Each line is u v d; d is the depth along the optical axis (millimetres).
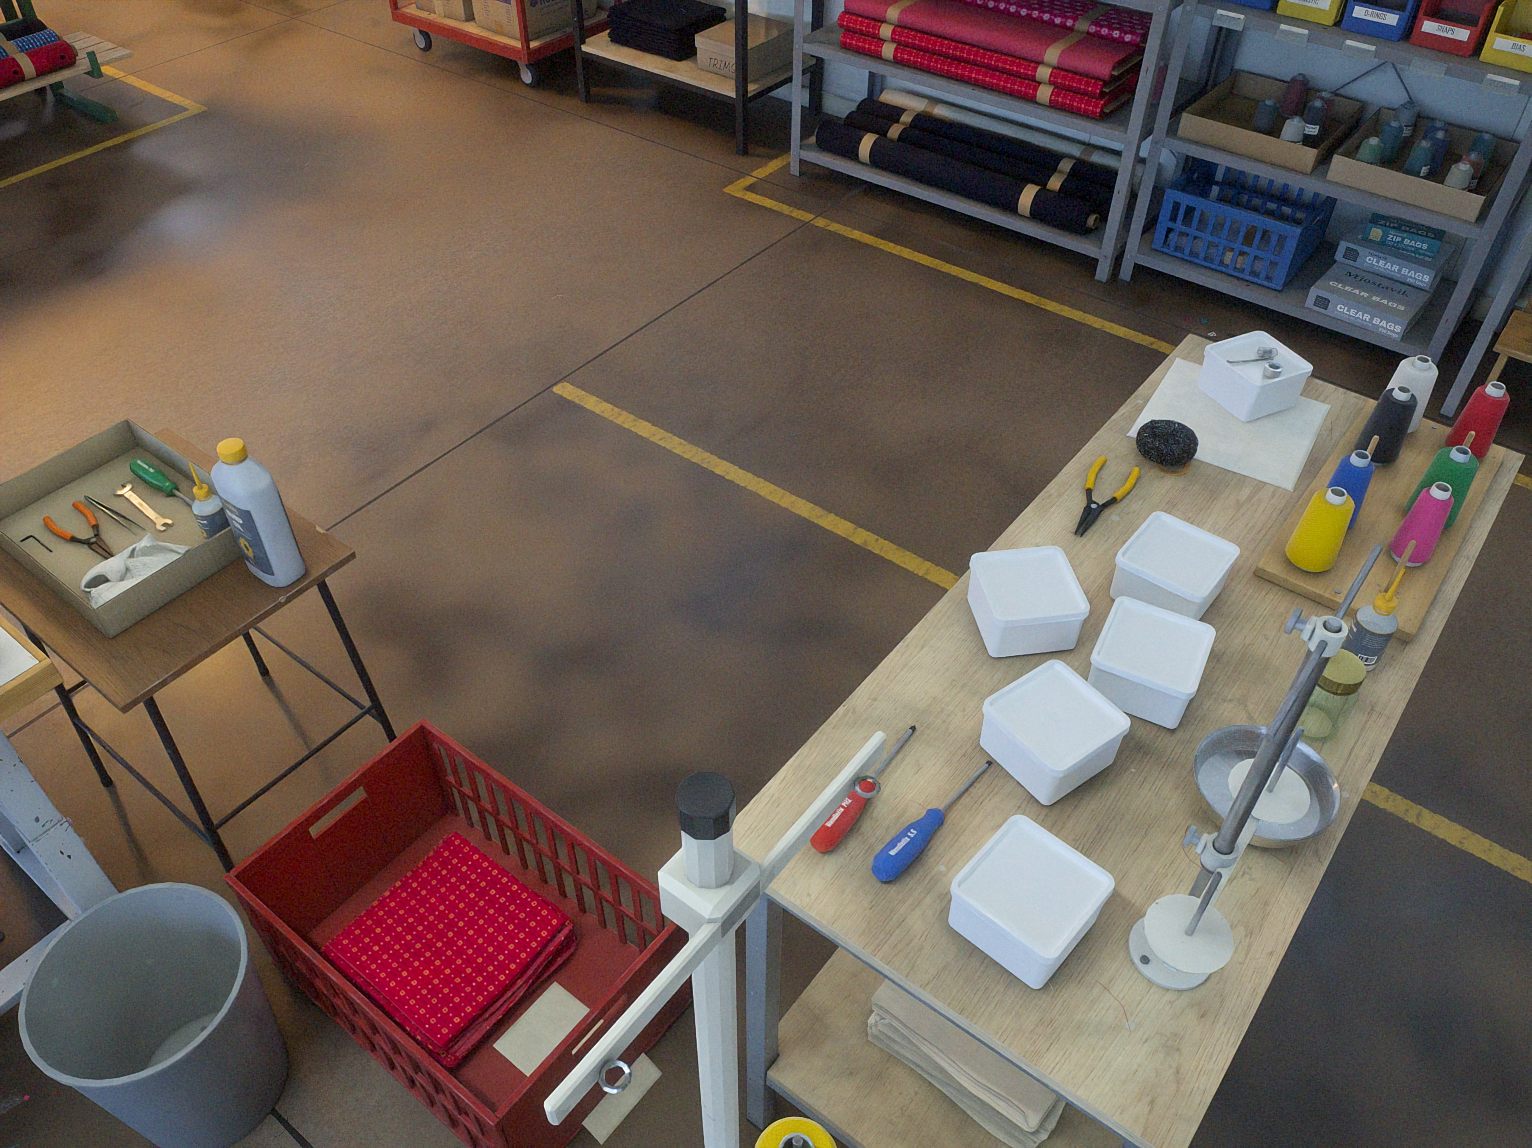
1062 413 3111
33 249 3752
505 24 4598
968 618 1459
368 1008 1636
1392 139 3088
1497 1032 1895
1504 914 2049
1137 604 1376
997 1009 1095
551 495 2867
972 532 2772
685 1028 1906
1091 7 3547
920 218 3889
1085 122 3345
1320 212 3336
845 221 3873
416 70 4816
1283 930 1152
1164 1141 1008
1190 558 1440
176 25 5219
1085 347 3338
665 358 3294
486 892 1982
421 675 2450
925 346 3339
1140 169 3738
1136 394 1801
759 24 4240
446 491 2878
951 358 3296
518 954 1902
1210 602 1457
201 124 4442
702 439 3027
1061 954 1063
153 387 3196
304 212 3923
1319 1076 1846
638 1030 353
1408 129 3191
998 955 1114
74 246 3764
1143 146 3811
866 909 1170
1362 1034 1895
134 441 1984
